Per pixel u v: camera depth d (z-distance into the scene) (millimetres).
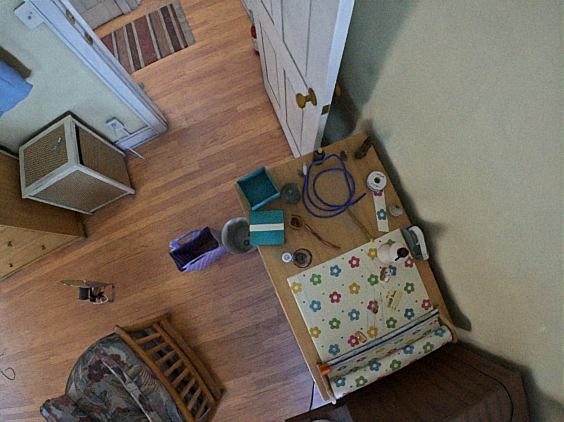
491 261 622
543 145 371
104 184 1519
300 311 903
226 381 1554
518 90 378
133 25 2106
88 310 1660
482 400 536
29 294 1691
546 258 436
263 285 1660
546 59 299
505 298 600
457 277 816
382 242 935
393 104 807
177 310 1647
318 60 682
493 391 540
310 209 967
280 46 1000
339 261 929
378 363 815
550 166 371
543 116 350
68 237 1605
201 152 1836
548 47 285
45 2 694
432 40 525
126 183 1725
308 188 981
